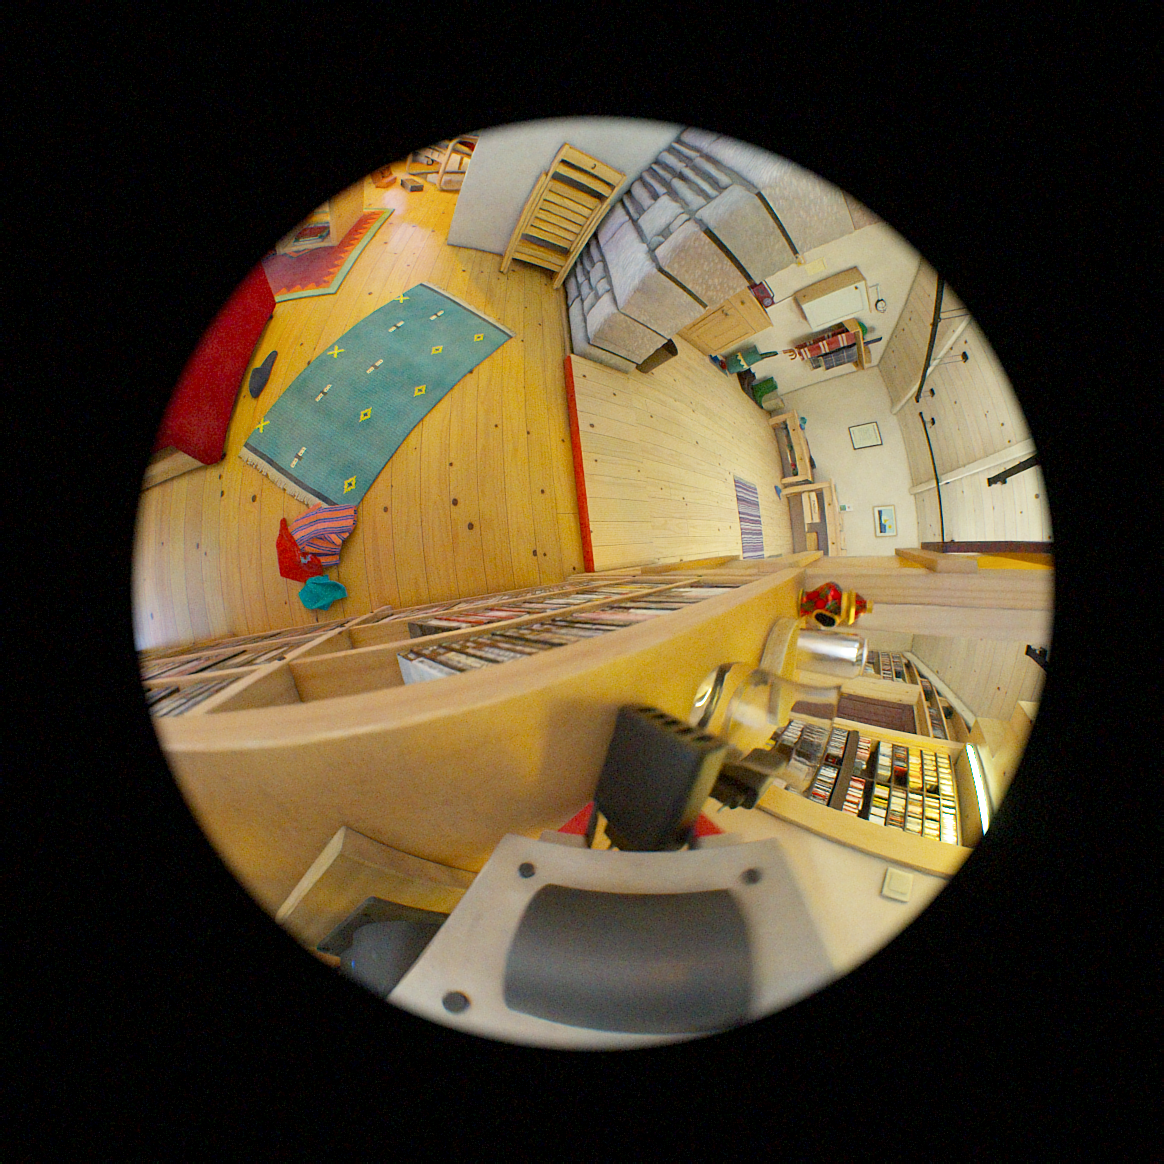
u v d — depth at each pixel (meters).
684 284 0.599
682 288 0.638
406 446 0.753
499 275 0.821
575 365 1.084
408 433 0.745
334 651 0.292
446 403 0.818
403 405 0.714
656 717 0.119
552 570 1.126
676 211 0.329
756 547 2.238
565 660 0.126
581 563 1.207
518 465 1.019
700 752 0.080
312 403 0.484
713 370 1.958
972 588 0.115
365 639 0.387
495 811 0.087
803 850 0.310
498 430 0.957
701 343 1.684
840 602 0.274
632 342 1.002
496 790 0.088
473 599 0.736
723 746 0.088
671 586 0.507
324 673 0.191
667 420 1.480
